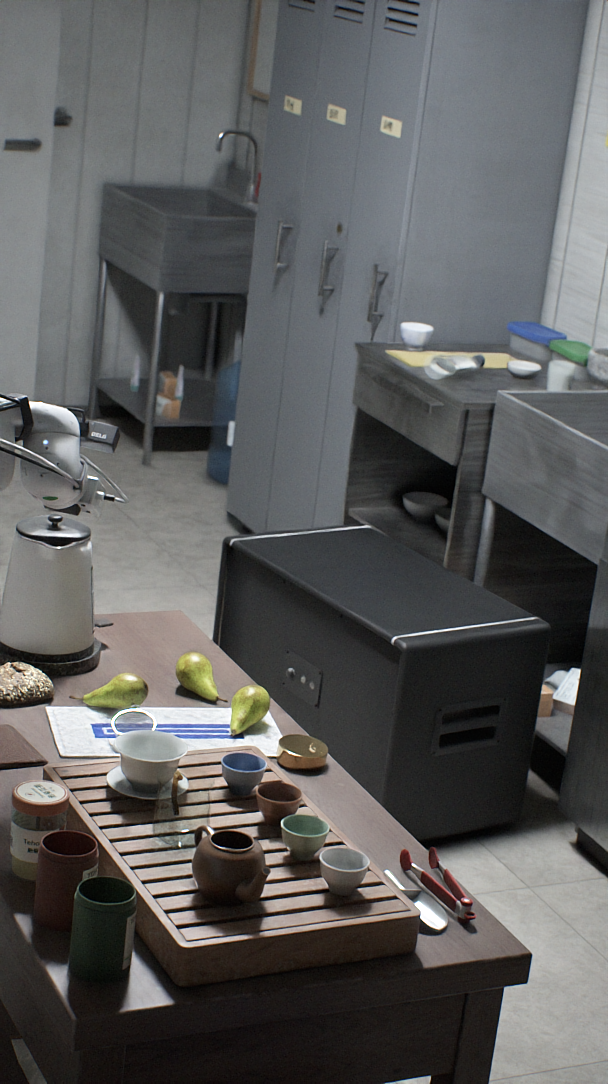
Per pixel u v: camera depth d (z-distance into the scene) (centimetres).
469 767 421.5
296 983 234.2
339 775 290.7
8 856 255.8
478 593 435.1
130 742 266.1
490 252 519.3
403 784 412.1
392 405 491.2
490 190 513.1
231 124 706.9
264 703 301.4
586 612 495.7
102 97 683.8
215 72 697.9
